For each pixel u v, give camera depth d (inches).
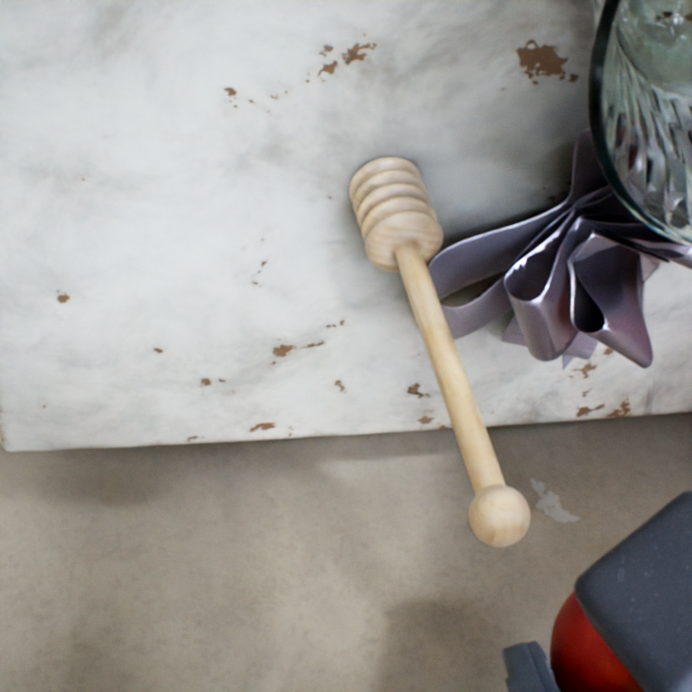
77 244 8.92
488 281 10.63
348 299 10.42
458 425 6.99
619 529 14.69
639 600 4.34
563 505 14.84
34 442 11.54
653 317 11.88
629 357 9.38
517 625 13.17
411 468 14.85
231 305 10.13
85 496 13.43
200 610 12.51
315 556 13.43
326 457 14.72
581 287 9.25
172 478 13.93
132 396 11.14
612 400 13.46
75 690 11.36
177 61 7.45
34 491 13.31
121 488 13.64
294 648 12.36
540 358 9.95
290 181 8.81
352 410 12.31
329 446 14.88
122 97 7.63
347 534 13.79
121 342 10.27
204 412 11.70
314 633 12.57
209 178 8.58
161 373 10.88
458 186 9.28
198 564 13.00
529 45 7.97
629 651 4.26
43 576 12.40
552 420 13.59
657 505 15.16
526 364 12.21
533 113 8.65
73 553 12.74
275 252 9.58
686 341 12.53
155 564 12.87
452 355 7.41
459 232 9.85
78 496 13.40
